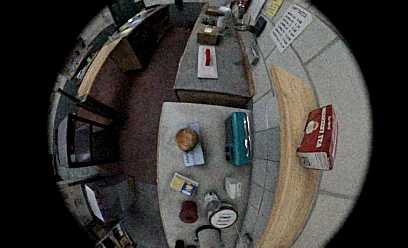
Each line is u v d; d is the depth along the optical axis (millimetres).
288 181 140
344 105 84
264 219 333
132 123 1335
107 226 523
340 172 84
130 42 747
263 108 510
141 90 1429
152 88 1464
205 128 581
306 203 142
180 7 1103
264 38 402
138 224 1028
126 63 1131
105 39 986
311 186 150
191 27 1770
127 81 1406
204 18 761
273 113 425
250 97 659
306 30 111
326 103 152
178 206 488
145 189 1216
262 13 305
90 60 818
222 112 610
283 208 131
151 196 1213
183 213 387
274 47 346
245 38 660
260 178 474
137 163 1263
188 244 428
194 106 591
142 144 1321
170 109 568
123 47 764
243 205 542
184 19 1549
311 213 127
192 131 417
